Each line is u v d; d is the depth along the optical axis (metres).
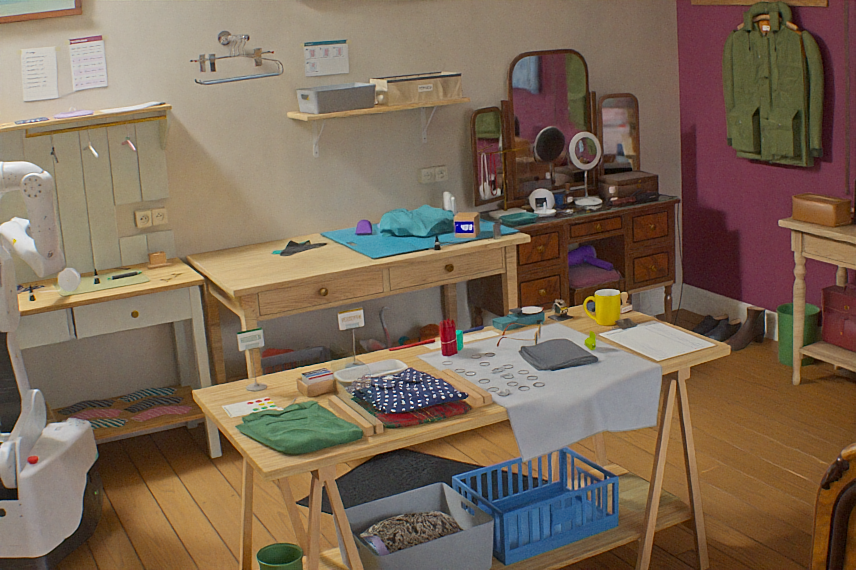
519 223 4.836
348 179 4.833
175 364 4.560
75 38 4.121
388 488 3.909
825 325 4.653
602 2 5.360
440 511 3.178
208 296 4.488
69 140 4.164
